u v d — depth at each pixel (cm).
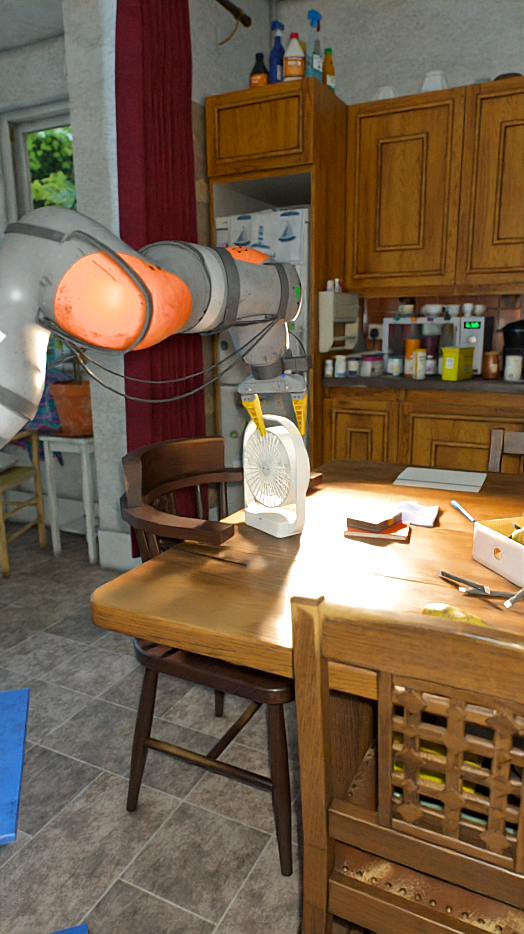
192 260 89.3
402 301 357.0
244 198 341.1
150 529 129.1
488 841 73.5
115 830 150.8
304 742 80.4
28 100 320.6
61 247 73.7
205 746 180.4
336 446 325.5
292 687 130.6
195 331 98.2
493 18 310.0
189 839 147.9
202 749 179.2
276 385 120.6
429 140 302.4
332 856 87.7
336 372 316.1
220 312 97.0
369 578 109.3
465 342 307.8
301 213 294.1
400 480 175.9
